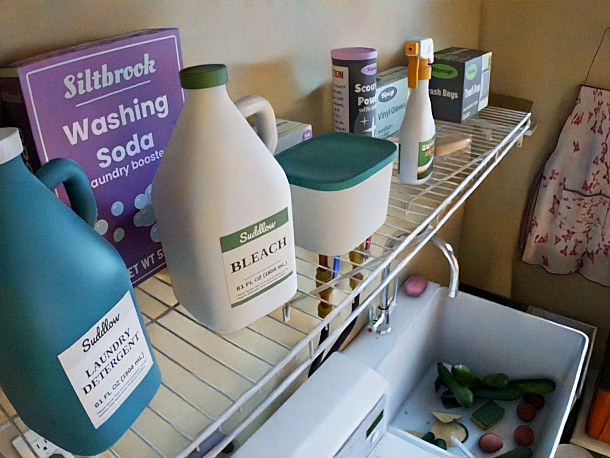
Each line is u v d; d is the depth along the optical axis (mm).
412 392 1482
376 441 891
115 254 322
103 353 307
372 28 955
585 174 1477
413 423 1374
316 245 557
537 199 1637
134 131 463
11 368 272
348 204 524
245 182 397
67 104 391
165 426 754
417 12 1106
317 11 792
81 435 301
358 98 765
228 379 871
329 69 871
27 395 285
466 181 738
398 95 911
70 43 459
